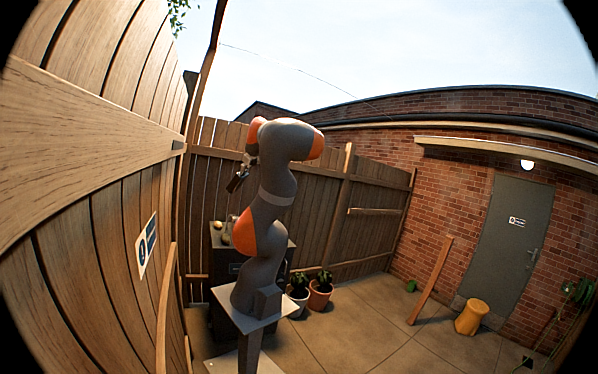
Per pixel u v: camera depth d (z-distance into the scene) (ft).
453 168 7.257
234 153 4.595
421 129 8.945
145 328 0.733
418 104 9.090
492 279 4.614
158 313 1.150
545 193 3.057
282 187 2.005
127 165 0.562
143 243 1.010
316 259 6.848
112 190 0.547
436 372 2.776
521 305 2.881
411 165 9.423
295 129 1.786
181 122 2.206
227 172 4.736
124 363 0.306
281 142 1.771
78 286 0.231
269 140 1.762
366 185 7.372
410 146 9.548
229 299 2.486
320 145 1.979
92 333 0.208
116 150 0.443
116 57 0.336
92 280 0.321
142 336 0.637
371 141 12.191
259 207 2.124
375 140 11.888
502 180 5.014
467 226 6.311
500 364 1.733
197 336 3.664
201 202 4.531
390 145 10.797
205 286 4.921
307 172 5.913
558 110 2.081
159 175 1.454
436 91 8.012
